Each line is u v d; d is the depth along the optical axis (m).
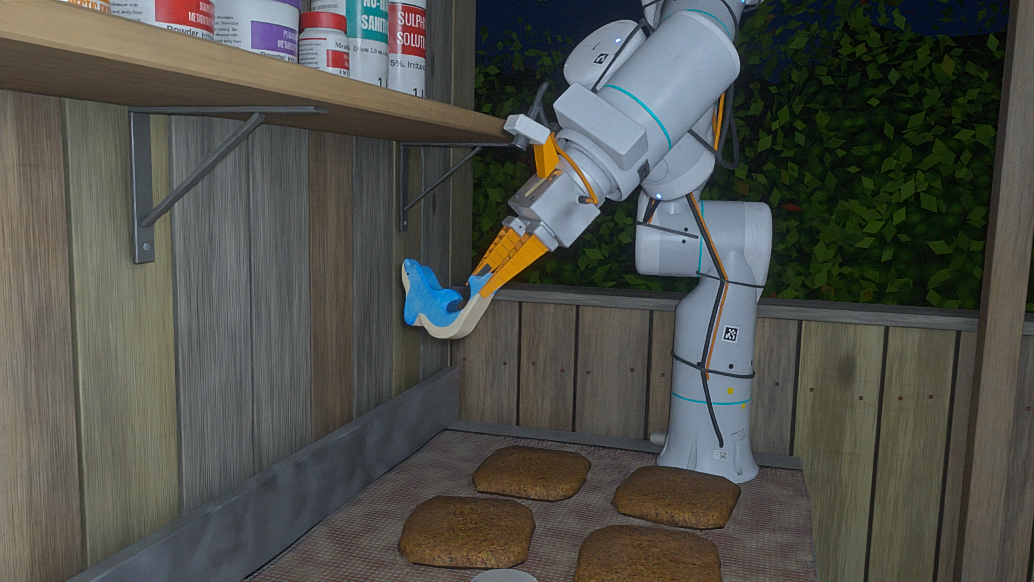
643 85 0.816
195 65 0.498
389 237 1.295
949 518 1.355
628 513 1.101
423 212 1.415
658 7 1.241
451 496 1.107
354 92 0.690
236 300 0.922
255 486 0.923
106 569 0.719
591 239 2.301
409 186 1.354
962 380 1.324
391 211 1.296
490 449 1.373
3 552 0.651
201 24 0.645
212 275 0.878
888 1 2.620
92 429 0.732
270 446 1.006
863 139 2.259
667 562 0.928
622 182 0.819
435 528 1.003
